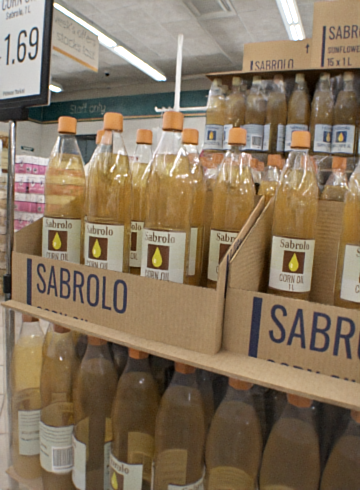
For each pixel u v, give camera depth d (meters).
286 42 1.666
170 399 0.596
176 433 0.599
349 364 0.429
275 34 5.092
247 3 4.337
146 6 4.616
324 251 0.668
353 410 0.406
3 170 8.220
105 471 0.568
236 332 0.496
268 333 0.475
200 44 5.698
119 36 5.600
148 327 0.522
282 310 0.464
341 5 1.285
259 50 1.726
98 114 8.263
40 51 0.800
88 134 8.428
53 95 8.872
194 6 4.482
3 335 2.509
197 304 0.486
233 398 0.550
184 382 0.588
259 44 1.723
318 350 0.446
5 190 3.827
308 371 0.452
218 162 0.987
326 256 0.667
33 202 3.088
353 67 1.115
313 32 1.339
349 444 0.461
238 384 0.460
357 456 0.450
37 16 0.798
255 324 0.482
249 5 4.379
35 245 0.681
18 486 0.958
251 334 0.486
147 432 0.601
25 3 0.814
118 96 7.984
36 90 0.812
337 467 0.471
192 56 6.237
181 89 7.305
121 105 7.964
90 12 4.852
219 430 0.583
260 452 0.472
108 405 0.631
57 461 0.595
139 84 7.738
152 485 0.518
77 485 0.571
